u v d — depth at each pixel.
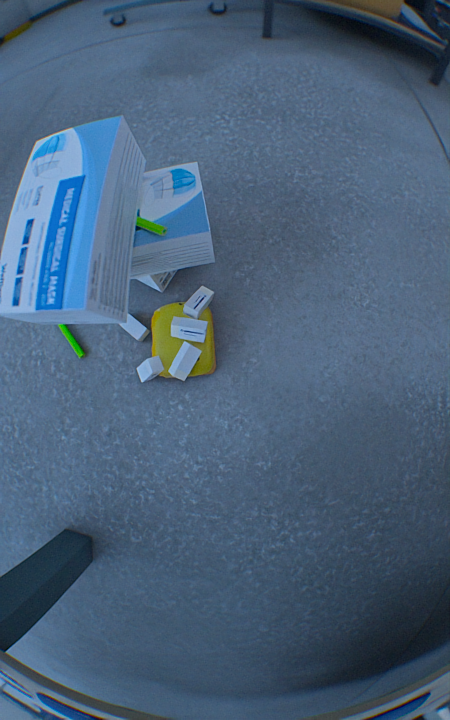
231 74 0.481
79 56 0.566
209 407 0.354
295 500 0.328
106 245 0.190
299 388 0.355
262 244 0.392
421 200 0.405
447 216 0.399
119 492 0.335
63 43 0.642
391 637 0.257
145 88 0.480
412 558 0.298
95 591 0.302
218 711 0.204
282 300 0.376
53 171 0.179
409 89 0.485
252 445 0.344
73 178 0.176
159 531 0.324
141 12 0.673
